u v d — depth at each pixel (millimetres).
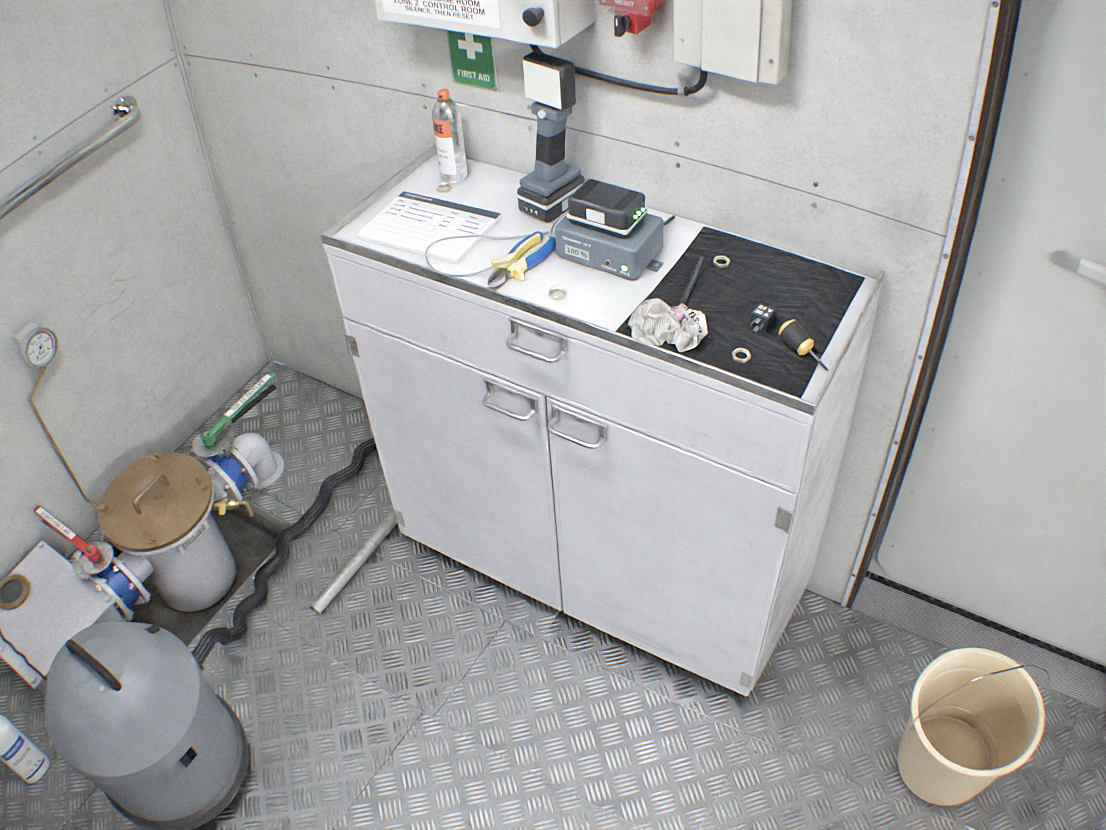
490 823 1843
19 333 2005
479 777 1919
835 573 2093
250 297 2699
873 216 1458
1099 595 1790
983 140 1252
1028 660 1985
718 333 1450
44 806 1866
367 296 1731
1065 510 1712
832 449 1647
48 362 2046
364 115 1947
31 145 1862
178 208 2335
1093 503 1659
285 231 2391
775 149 1480
